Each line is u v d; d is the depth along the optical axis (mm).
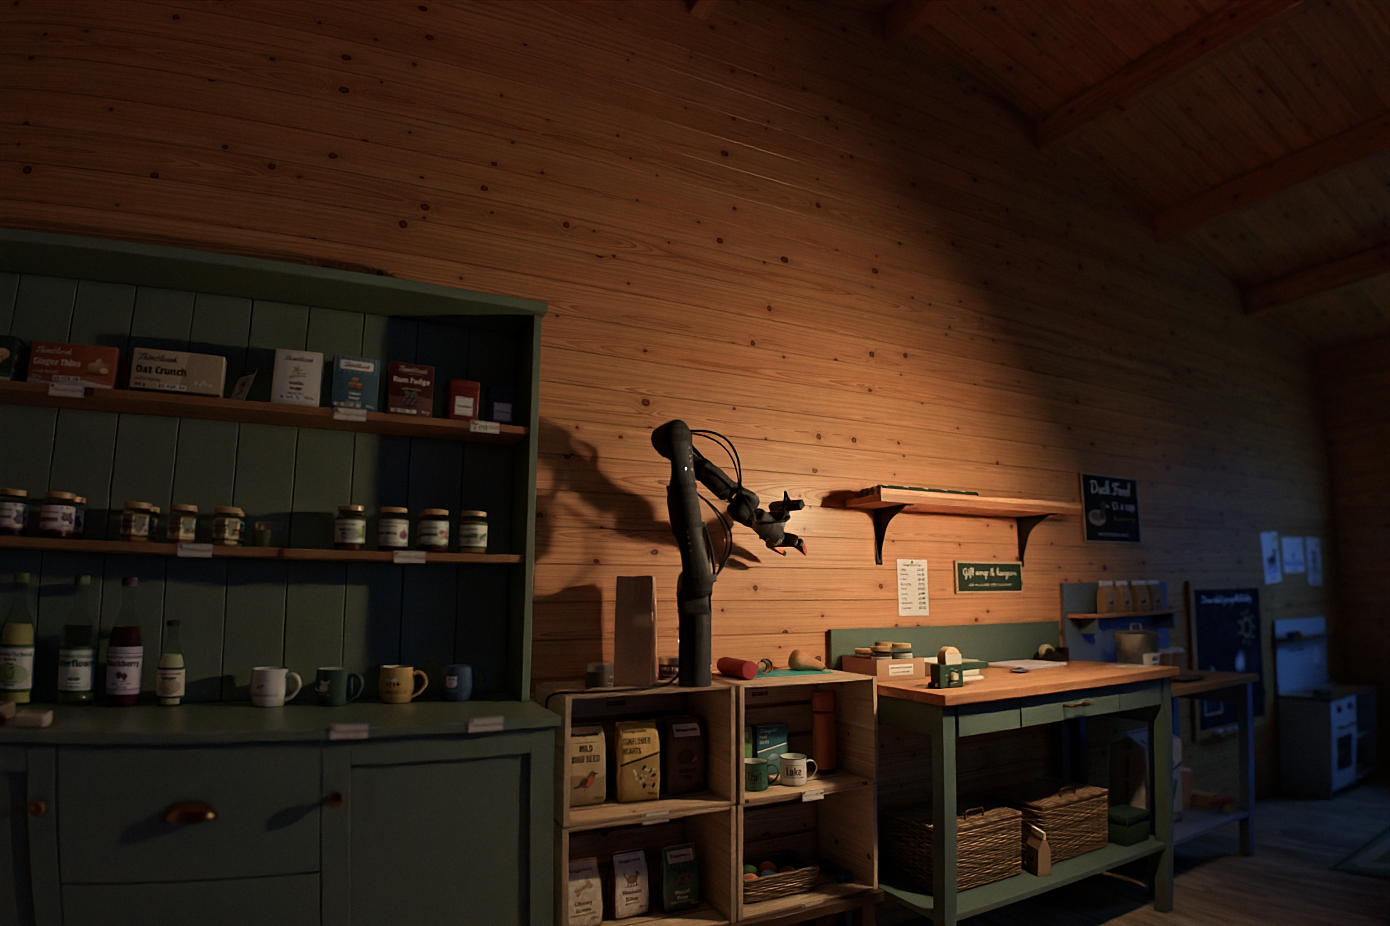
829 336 2748
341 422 1846
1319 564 4334
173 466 1753
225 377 1831
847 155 2912
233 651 1763
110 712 1482
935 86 3218
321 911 1422
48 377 1514
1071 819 2442
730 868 1962
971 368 3064
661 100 2554
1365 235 3537
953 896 2025
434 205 2151
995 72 3303
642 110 2513
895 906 2557
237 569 1791
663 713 2266
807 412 2658
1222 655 3653
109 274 1682
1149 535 3488
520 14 2353
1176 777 2899
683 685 2016
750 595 2456
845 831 2305
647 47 2558
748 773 2101
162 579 1711
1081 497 3267
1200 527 3710
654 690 1943
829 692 2327
